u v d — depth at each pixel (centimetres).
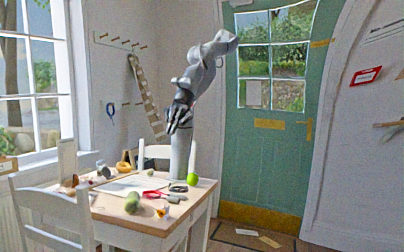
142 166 163.7
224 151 231.6
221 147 232.7
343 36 128.5
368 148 133.9
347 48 128.3
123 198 105.0
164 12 229.5
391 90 123.3
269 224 213.2
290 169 185.3
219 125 226.3
